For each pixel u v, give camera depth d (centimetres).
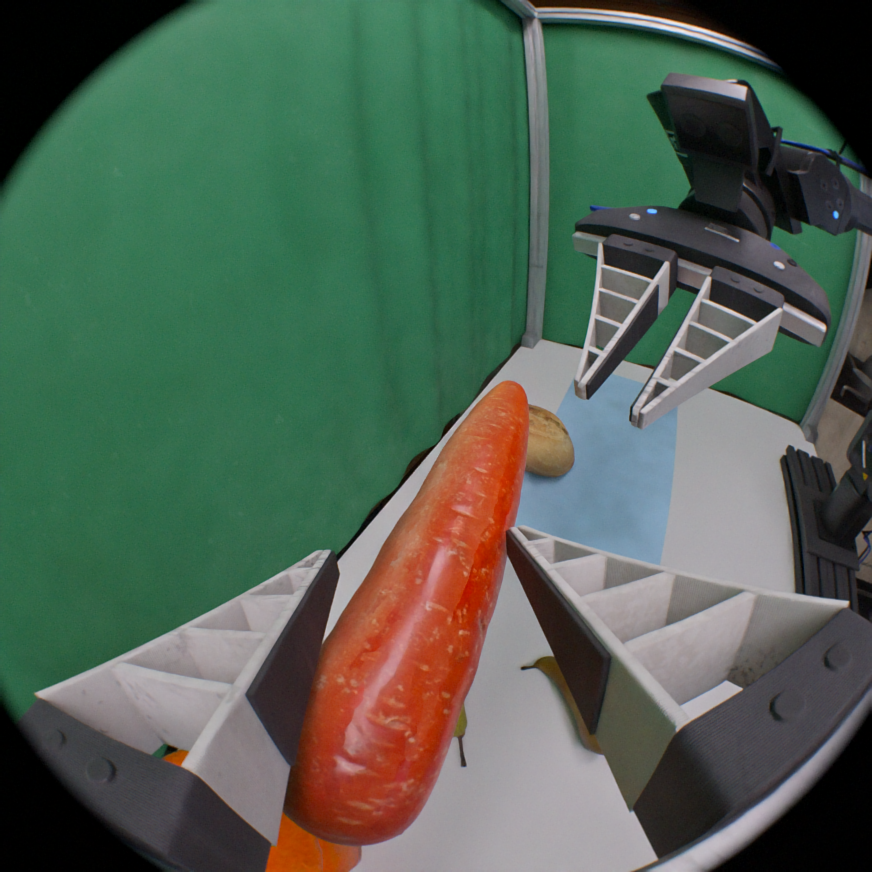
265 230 22.7
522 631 35.4
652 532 42.4
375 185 30.7
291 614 5.9
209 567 27.7
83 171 9.3
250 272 23.1
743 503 44.0
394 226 35.3
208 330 22.0
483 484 10.2
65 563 15.1
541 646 33.9
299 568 8.1
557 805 20.8
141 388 19.1
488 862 16.8
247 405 27.0
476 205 46.9
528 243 68.1
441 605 7.8
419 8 20.5
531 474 51.5
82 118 6.7
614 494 47.7
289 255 25.6
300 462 34.2
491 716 28.8
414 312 43.2
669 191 48.8
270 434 30.0
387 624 7.3
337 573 9.3
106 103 7.4
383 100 25.8
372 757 5.3
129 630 20.4
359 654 6.8
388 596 7.9
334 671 6.6
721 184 11.0
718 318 10.8
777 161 10.7
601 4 55.6
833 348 42.2
